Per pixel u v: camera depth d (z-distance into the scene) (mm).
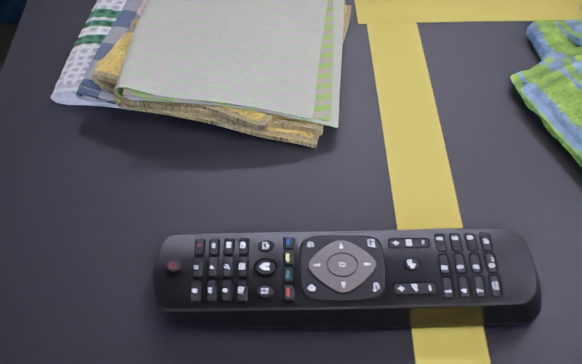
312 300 394
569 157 489
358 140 504
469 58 559
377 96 533
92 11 593
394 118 517
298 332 407
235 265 409
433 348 398
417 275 402
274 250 416
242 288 398
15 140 513
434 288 396
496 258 408
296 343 403
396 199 468
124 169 492
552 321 406
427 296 394
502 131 507
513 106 523
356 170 486
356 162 491
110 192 479
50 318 416
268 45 526
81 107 534
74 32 595
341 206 466
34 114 531
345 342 402
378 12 600
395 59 560
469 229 423
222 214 464
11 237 456
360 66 556
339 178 482
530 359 391
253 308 392
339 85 524
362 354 397
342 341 403
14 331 411
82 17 608
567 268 430
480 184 475
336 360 395
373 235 422
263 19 544
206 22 538
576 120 491
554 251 438
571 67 518
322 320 397
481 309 392
